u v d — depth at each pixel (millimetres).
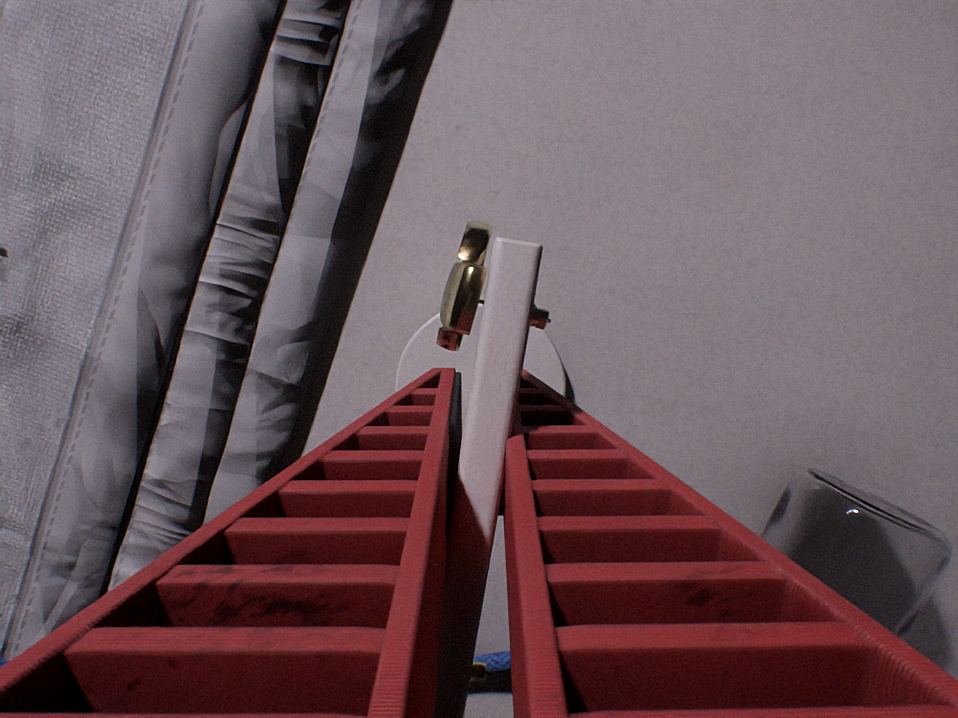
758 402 195
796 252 190
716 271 190
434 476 83
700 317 192
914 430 197
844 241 189
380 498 80
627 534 71
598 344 192
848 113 185
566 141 185
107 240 181
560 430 99
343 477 90
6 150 177
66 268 181
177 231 181
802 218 188
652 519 73
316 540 71
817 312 192
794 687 54
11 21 173
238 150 179
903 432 197
